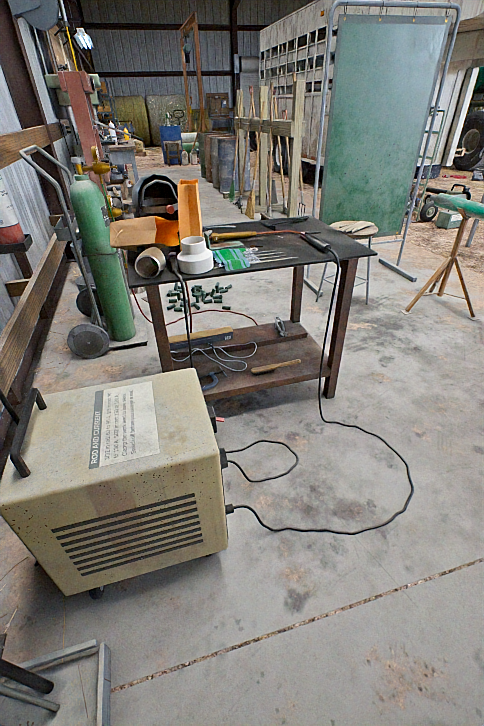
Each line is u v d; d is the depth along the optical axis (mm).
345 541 1316
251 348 2008
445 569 1229
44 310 2559
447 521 1368
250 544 1317
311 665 1029
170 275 1310
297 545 1309
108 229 2030
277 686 994
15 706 954
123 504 895
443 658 1034
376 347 2341
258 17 14208
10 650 1077
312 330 2537
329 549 1294
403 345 2352
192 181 1371
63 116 3582
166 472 870
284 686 994
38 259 2876
